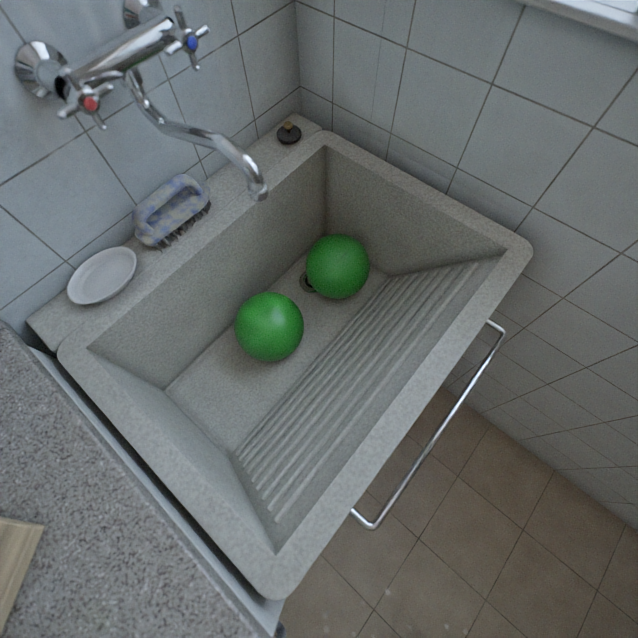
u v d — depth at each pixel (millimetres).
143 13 443
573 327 726
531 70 465
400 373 563
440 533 1167
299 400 725
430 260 776
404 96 614
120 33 454
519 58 465
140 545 406
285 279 950
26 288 557
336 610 1089
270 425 732
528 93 486
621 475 988
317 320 896
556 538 1151
